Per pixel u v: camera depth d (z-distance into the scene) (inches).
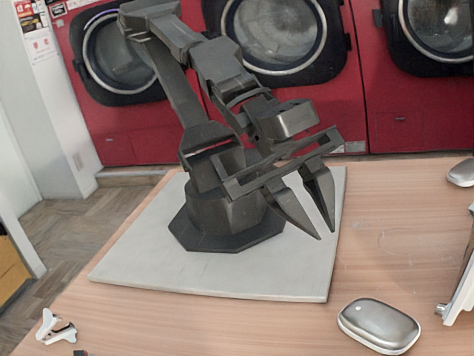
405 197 26.13
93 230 91.09
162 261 25.18
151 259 25.61
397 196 26.51
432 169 28.45
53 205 108.35
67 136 102.50
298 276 21.17
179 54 21.37
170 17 24.20
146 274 24.23
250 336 18.53
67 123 102.62
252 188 17.31
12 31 87.03
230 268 23.16
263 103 17.50
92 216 97.59
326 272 20.88
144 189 105.47
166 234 28.02
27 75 92.32
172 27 23.16
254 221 26.05
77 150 106.00
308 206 27.33
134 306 22.33
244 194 17.24
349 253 22.51
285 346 17.41
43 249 87.34
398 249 21.58
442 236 21.37
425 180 27.35
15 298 71.09
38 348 19.97
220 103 18.37
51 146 101.63
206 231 26.28
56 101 98.83
